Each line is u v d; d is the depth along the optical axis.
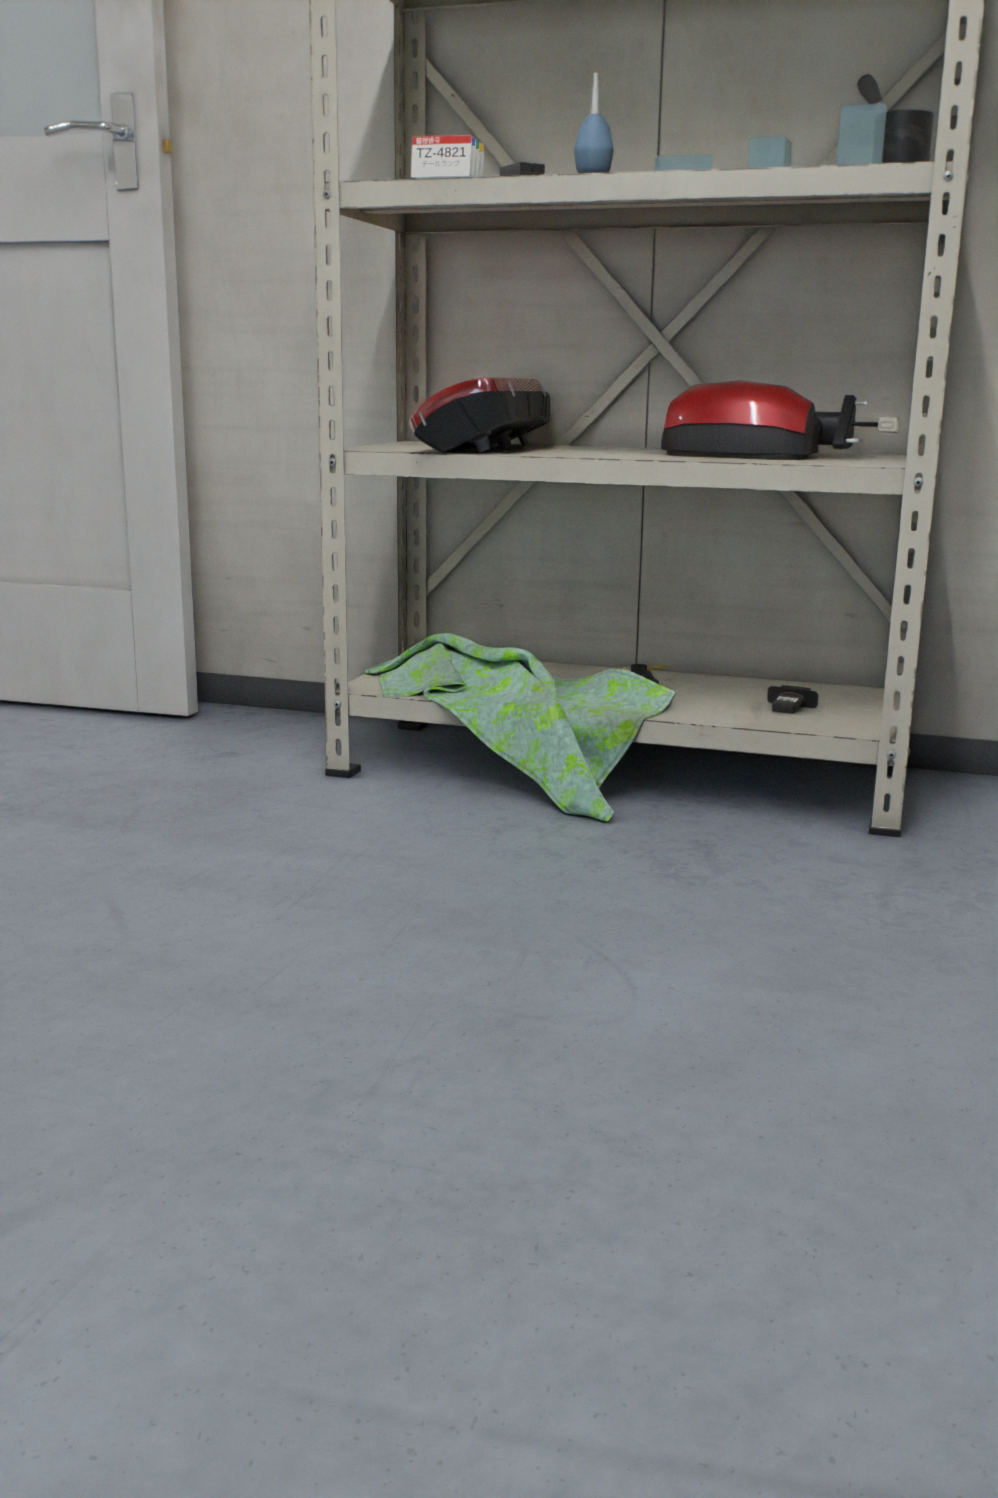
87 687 2.527
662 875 1.739
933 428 1.746
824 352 2.118
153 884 1.684
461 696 2.080
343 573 2.055
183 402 2.478
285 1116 1.161
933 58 1.953
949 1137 1.142
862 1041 1.307
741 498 2.215
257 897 1.647
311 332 2.367
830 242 2.074
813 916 1.612
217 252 2.382
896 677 1.842
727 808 2.016
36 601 2.508
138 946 1.501
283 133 2.291
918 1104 1.194
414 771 2.184
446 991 1.401
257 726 2.450
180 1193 1.049
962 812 2.013
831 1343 0.895
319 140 1.894
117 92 2.211
